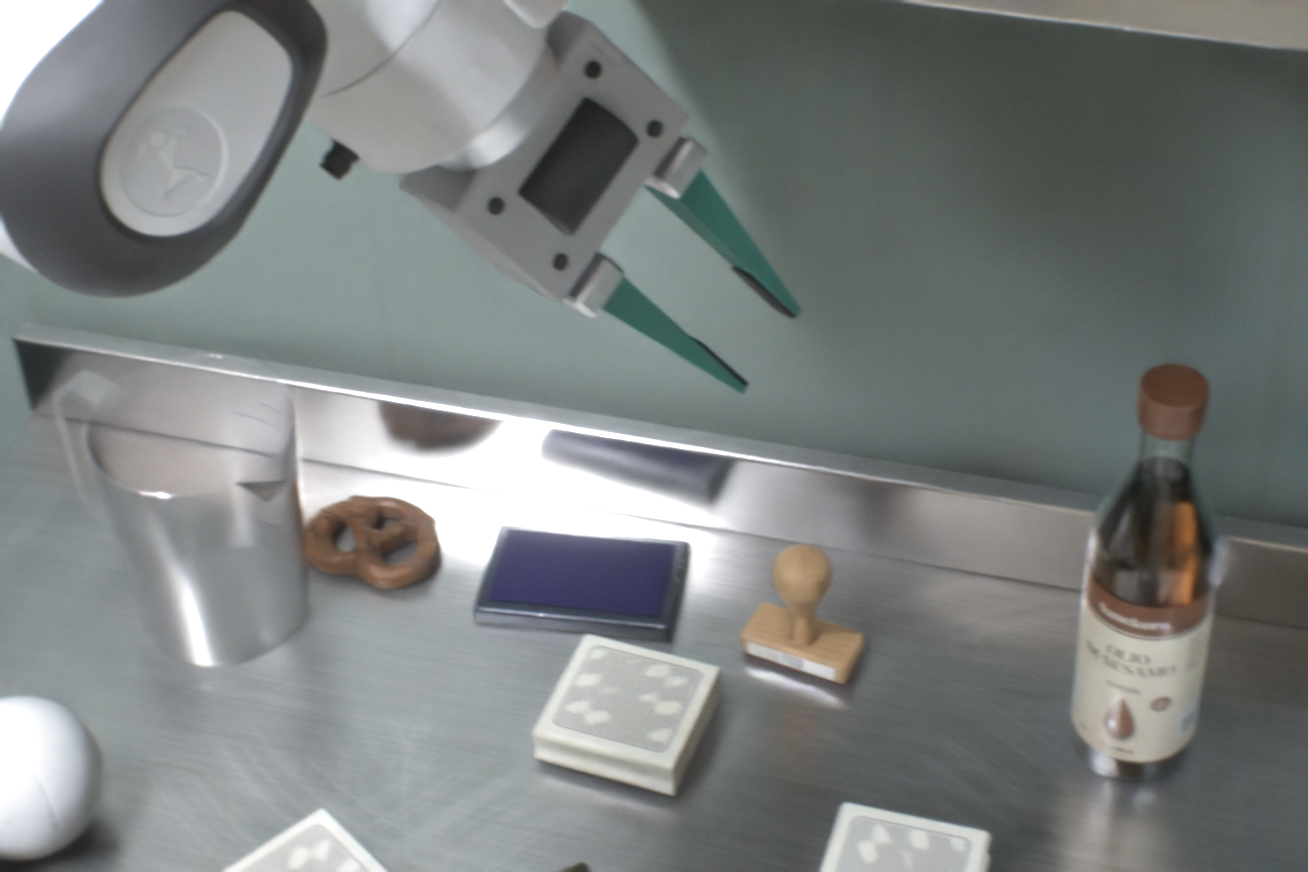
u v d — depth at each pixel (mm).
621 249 1447
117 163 766
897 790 1374
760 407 1495
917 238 1387
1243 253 1337
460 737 1412
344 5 814
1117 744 1350
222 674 1451
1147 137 1307
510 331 1510
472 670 1447
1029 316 1401
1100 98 1300
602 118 905
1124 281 1369
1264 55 1259
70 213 768
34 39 763
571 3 1349
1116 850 1340
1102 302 1381
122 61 759
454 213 894
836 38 1319
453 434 1528
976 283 1396
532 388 1535
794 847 1349
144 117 765
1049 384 1427
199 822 1375
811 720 1412
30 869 1356
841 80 1335
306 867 1316
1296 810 1355
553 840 1358
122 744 1416
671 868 1342
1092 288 1377
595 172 907
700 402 1506
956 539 1473
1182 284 1360
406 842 1360
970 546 1474
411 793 1384
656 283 1456
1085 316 1390
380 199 1471
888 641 1452
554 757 1385
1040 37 1287
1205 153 1304
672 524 1526
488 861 1349
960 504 1455
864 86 1334
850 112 1346
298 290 1534
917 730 1404
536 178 904
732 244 983
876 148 1357
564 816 1369
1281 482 1428
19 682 1452
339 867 1315
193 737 1418
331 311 1538
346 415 1542
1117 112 1303
